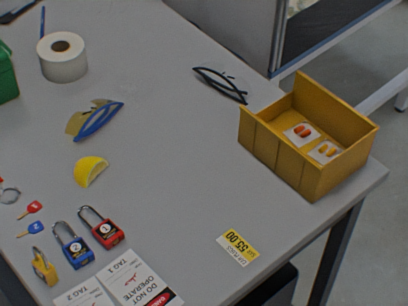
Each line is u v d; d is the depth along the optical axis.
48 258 0.998
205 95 1.262
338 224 1.258
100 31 1.400
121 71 1.308
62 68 1.249
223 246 1.016
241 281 0.974
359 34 2.786
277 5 1.355
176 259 0.999
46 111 1.225
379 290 1.917
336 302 1.888
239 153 1.156
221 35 1.536
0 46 1.188
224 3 1.460
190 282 0.971
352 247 2.022
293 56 1.528
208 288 0.965
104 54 1.345
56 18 1.430
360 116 1.085
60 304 0.942
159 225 1.044
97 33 1.395
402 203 2.146
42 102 1.242
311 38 1.577
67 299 0.948
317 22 1.623
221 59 1.339
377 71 2.616
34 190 1.091
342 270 1.963
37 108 1.230
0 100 1.221
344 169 1.079
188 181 1.109
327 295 1.490
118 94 1.260
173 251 1.009
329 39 1.595
